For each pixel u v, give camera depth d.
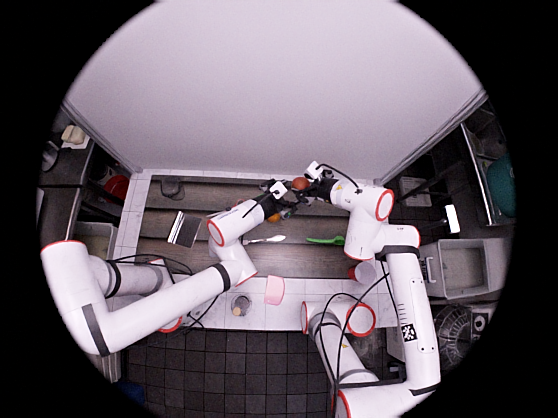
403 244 0.507
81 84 0.519
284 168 1.043
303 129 0.758
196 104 0.647
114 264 0.492
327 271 0.974
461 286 1.381
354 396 0.342
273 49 0.471
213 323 0.877
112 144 0.847
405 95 0.577
